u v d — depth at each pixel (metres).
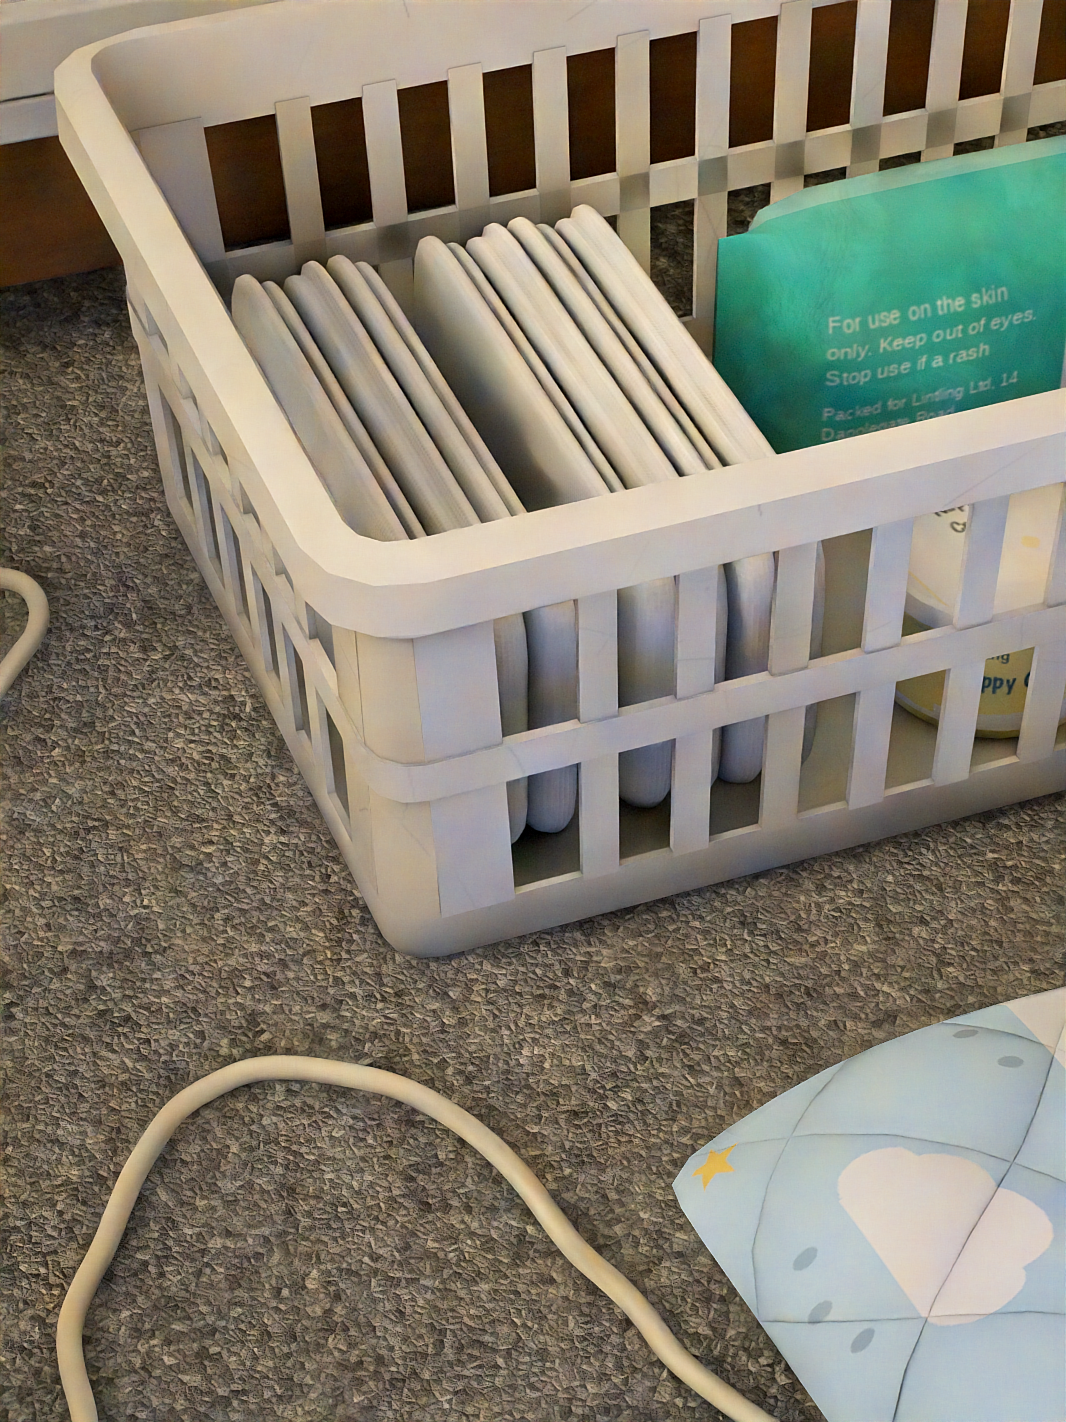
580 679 0.963
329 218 1.320
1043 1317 0.841
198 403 1.067
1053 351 1.156
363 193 1.318
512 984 1.021
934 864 1.060
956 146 1.368
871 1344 0.858
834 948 1.033
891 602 0.989
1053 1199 0.883
